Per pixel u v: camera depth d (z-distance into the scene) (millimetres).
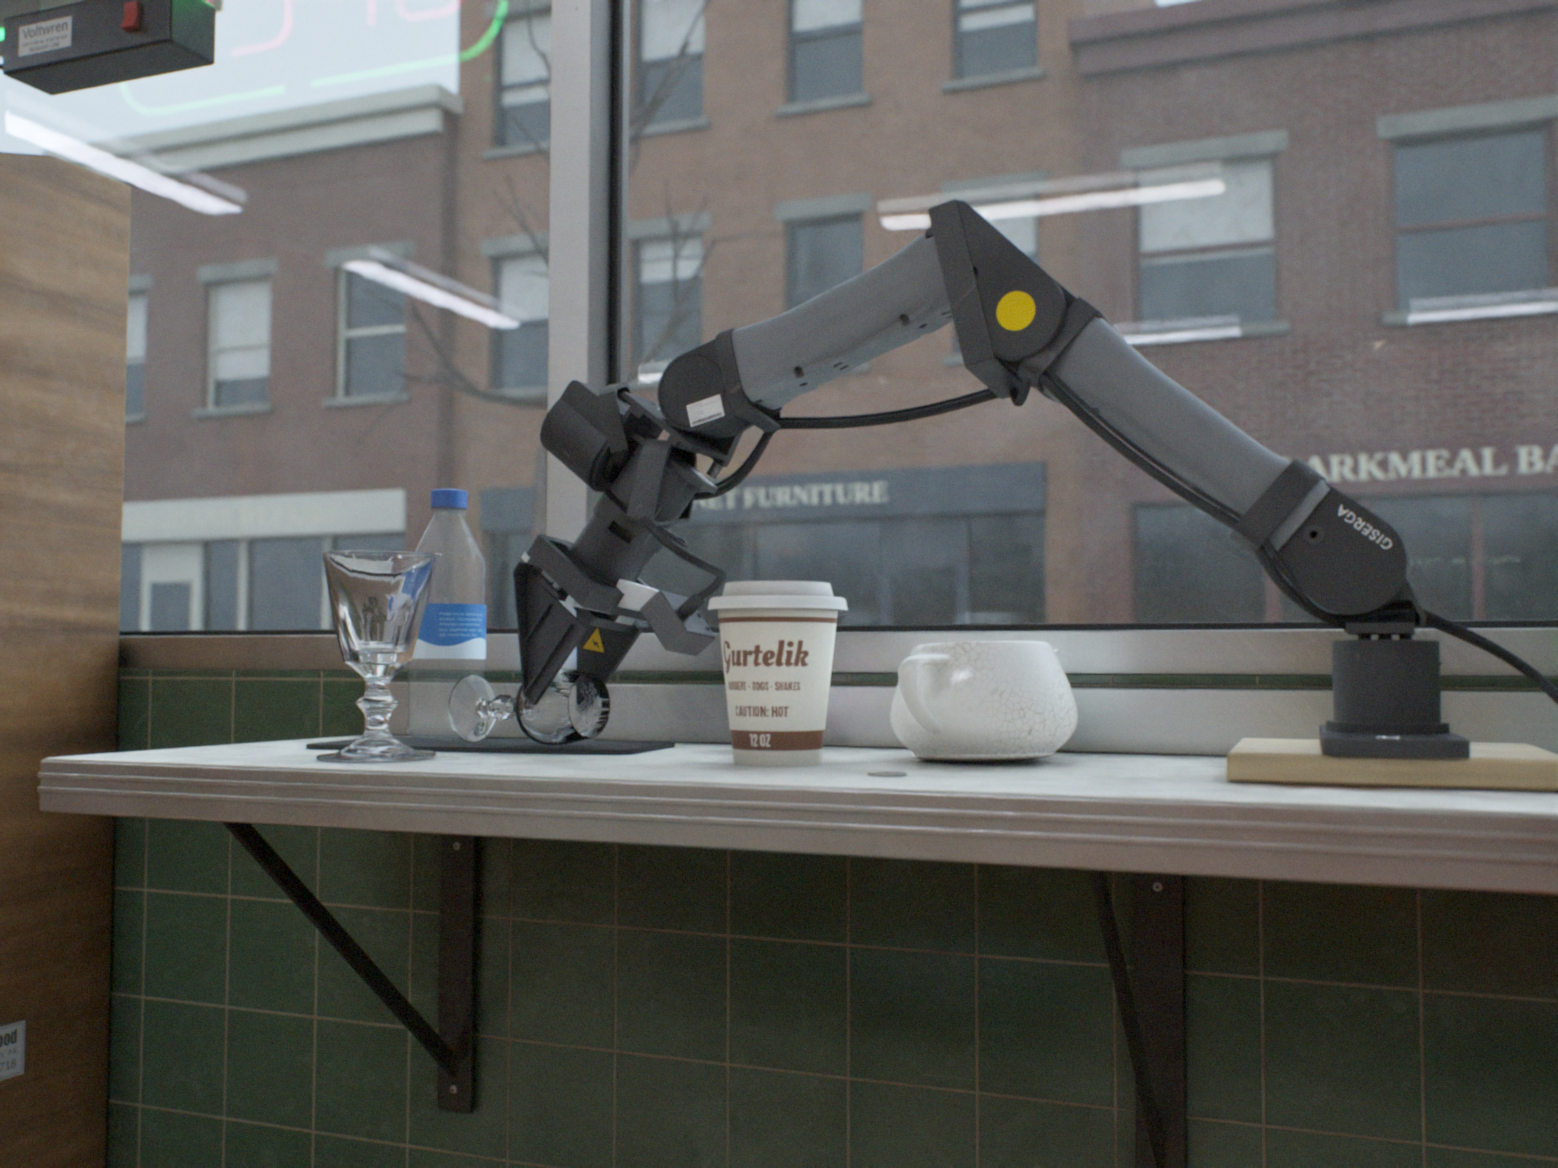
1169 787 804
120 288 1505
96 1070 1460
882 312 1008
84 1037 1446
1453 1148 1020
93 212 1474
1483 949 1019
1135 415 933
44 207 1418
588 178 1364
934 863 1168
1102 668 1134
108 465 1486
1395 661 860
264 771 948
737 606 952
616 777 863
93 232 1473
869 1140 1177
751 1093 1217
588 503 1350
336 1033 1376
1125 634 1128
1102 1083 1111
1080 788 796
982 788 794
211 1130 1426
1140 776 882
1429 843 689
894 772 888
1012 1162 1134
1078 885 1125
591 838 856
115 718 1489
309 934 1393
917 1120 1163
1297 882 1066
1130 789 790
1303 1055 1059
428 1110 1334
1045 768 947
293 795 938
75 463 1448
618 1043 1265
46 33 1433
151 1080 1457
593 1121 1271
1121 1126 1104
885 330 1014
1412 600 904
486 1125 1311
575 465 1106
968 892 1157
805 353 1030
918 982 1169
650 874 1262
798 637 954
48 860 1410
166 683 1474
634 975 1263
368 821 916
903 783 826
